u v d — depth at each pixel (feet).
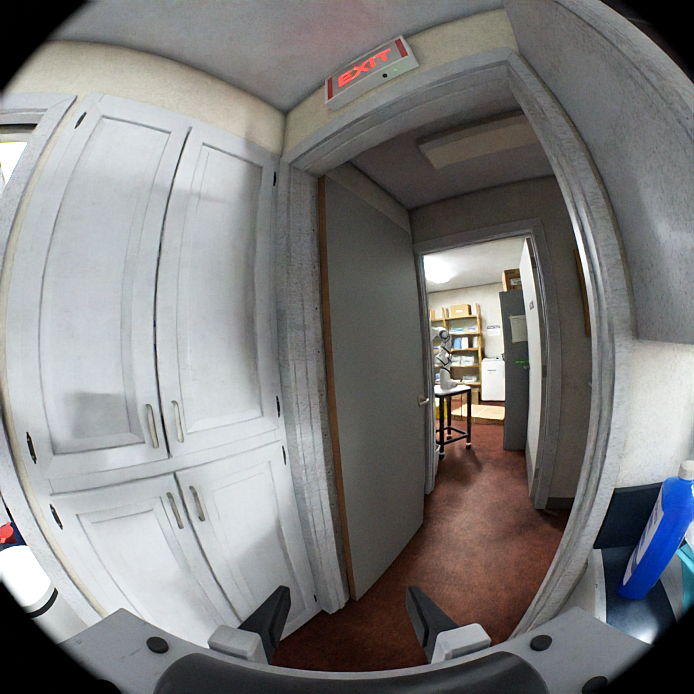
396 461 3.796
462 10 0.975
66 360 0.951
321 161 2.563
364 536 2.956
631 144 0.421
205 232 1.908
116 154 1.100
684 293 0.380
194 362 1.807
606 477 0.854
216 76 1.782
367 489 3.103
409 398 4.286
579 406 3.873
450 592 2.581
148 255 1.496
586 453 1.137
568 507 3.669
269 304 2.476
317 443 2.626
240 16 0.981
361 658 1.474
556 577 0.926
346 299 3.049
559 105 0.905
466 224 5.388
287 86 2.277
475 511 4.768
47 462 0.668
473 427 10.589
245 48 1.481
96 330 1.162
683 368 0.600
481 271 12.738
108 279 1.236
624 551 0.570
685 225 0.287
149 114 1.228
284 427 2.569
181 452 1.599
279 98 2.475
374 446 3.310
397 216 5.687
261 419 2.280
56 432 0.805
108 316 1.243
